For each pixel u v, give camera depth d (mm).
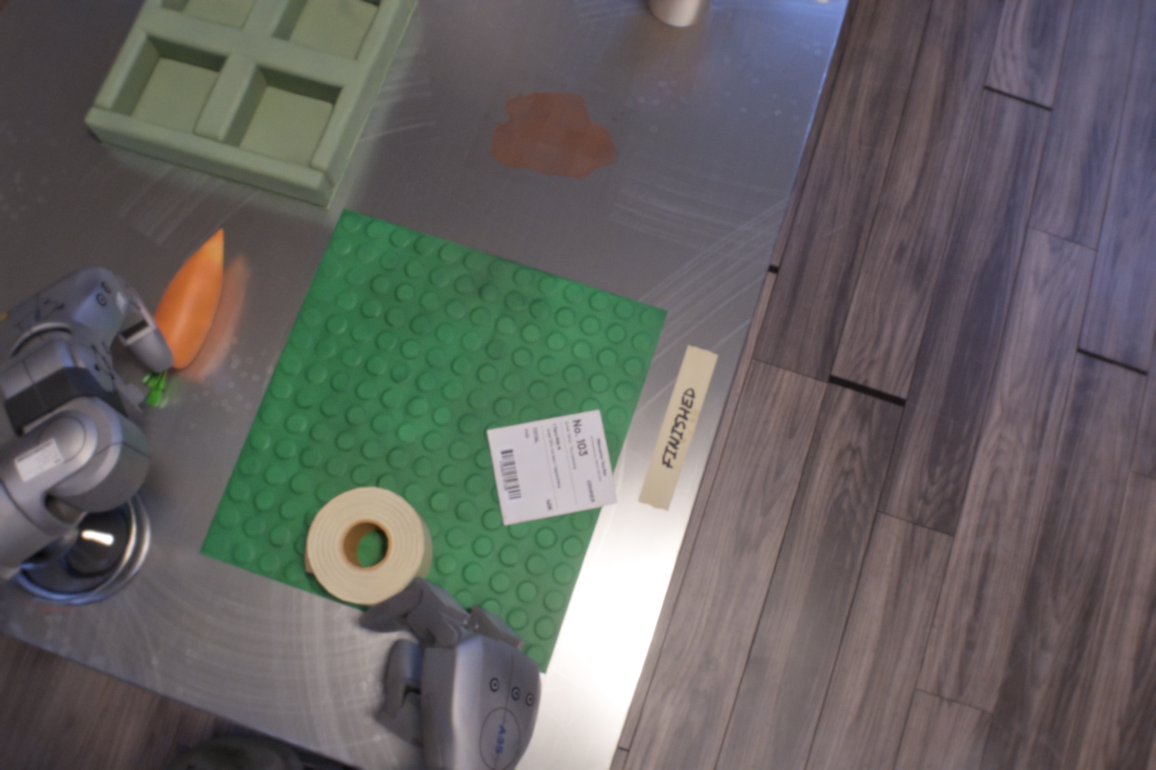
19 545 550
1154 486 1682
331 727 745
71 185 840
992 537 1655
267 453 787
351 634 761
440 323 815
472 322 816
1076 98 1851
